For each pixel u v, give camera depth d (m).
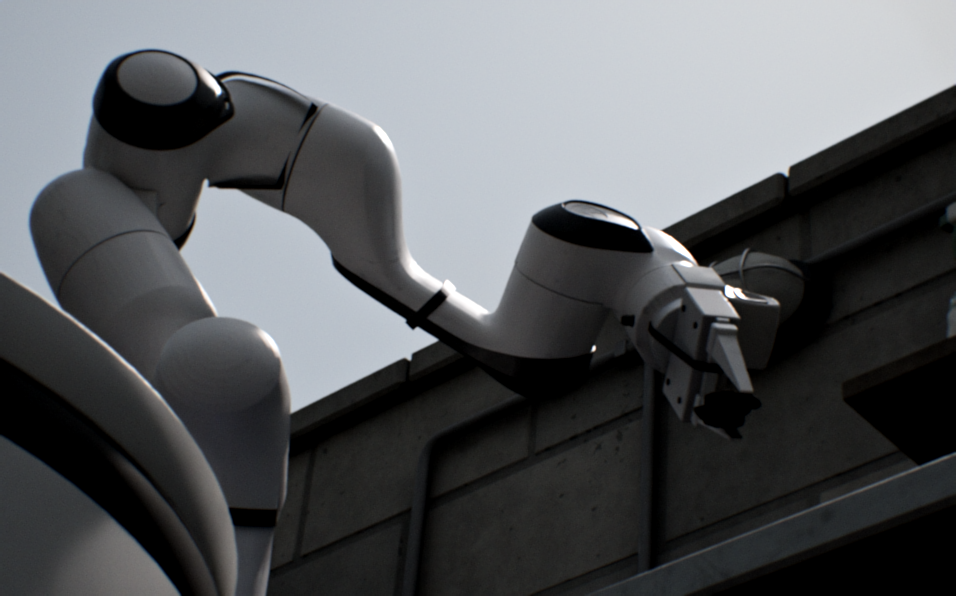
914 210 2.266
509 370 1.901
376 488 2.707
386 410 2.787
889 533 1.222
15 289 0.432
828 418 2.218
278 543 2.795
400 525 2.630
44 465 0.419
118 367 0.449
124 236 1.747
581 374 1.919
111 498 0.434
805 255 2.384
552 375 1.898
